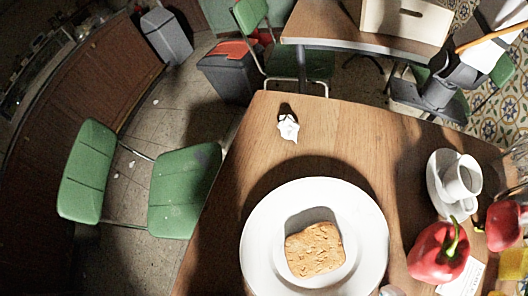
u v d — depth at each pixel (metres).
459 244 0.090
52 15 0.982
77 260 0.971
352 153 0.240
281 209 0.215
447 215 0.141
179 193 0.604
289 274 0.178
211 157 0.651
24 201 0.522
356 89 1.206
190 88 1.673
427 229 0.127
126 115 1.458
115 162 1.452
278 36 1.831
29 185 0.594
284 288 0.166
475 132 0.521
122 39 1.270
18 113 0.464
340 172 0.231
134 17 2.328
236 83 1.095
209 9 1.730
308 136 0.270
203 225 0.237
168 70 2.058
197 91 1.613
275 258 0.192
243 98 1.237
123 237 1.027
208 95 1.536
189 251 0.221
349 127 0.261
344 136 0.256
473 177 0.127
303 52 0.504
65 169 0.314
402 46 0.335
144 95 1.798
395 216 0.181
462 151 0.180
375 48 0.362
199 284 0.193
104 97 1.294
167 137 1.404
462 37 0.096
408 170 0.203
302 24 0.465
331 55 0.805
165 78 1.960
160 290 0.789
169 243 0.950
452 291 0.089
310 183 0.216
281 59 0.848
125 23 1.219
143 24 1.442
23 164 0.544
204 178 0.610
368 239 0.170
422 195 0.180
